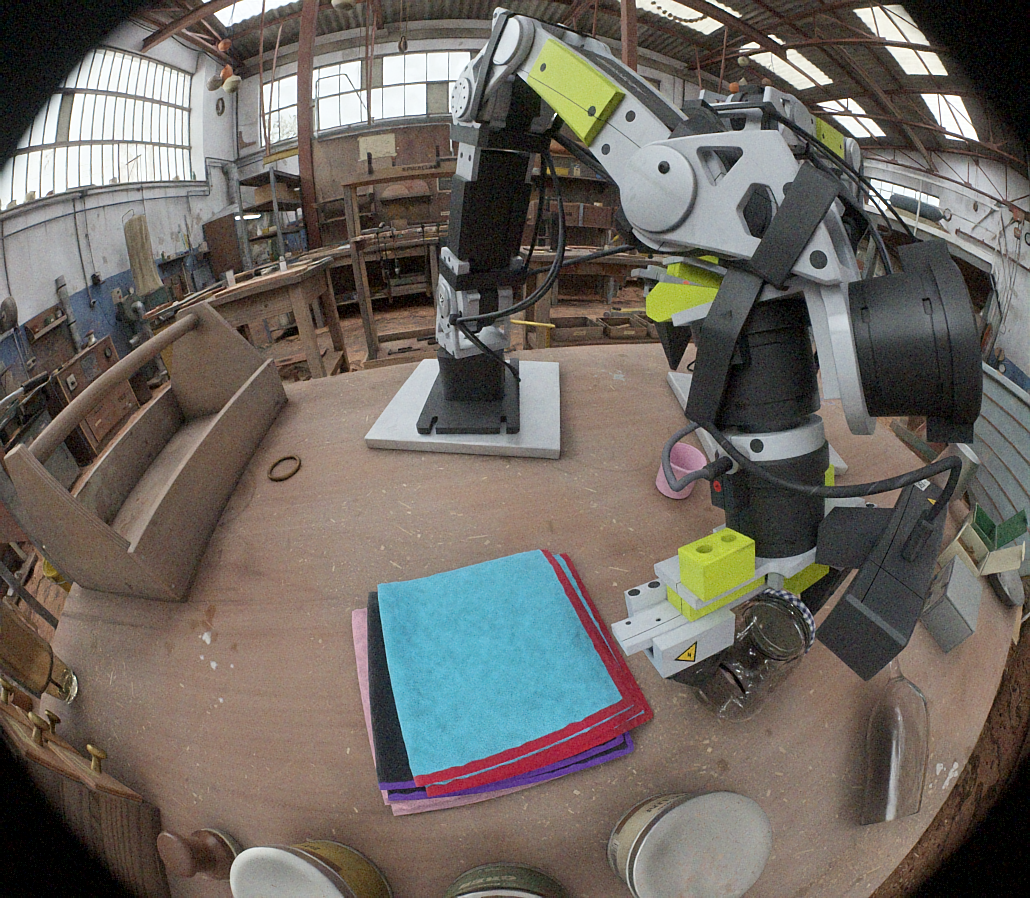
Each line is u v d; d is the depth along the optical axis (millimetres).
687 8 2058
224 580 250
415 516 332
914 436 1390
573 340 2294
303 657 209
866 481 365
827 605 232
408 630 216
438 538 311
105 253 1487
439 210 3162
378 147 2718
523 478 377
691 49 3337
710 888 55
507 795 147
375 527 318
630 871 76
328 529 313
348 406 500
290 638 219
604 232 3716
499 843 120
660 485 356
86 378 1341
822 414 515
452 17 2857
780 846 82
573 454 411
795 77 2897
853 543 102
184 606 217
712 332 124
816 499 125
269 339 3077
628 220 136
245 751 137
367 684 193
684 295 150
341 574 274
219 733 140
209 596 233
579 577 277
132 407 2012
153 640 178
